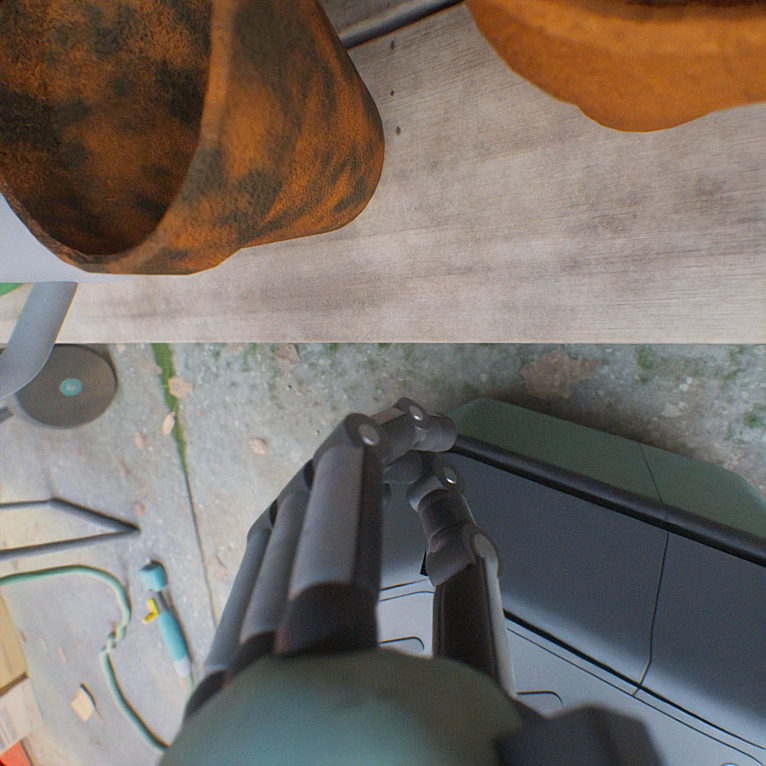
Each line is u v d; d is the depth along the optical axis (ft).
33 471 3.642
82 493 3.289
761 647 0.625
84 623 3.939
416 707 0.191
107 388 2.566
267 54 0.306
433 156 0.620
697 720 0.596
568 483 0.844
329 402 1.847
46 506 3.487
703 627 0.651
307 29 0.336
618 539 0.747
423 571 0.773
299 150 0.413
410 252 0.675
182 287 0.962
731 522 0.786
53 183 0.497
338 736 0.170
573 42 0.217
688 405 1.203
